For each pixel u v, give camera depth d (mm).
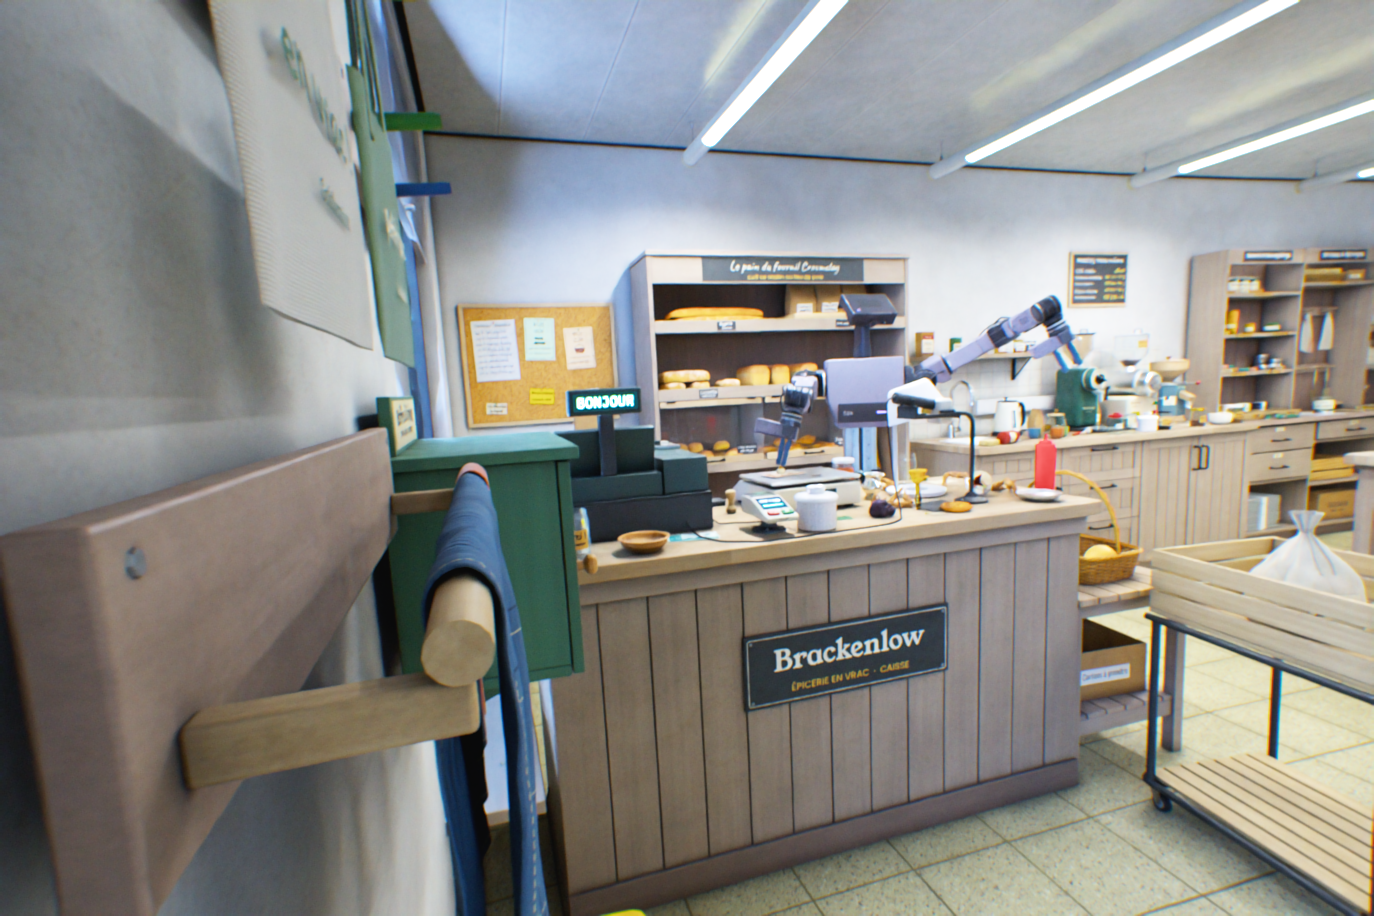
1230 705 2557
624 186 3445
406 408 980
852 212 3860
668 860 1701
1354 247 5164
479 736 537
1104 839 1865
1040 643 2002
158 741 208
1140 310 4617
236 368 423
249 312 458
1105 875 1736
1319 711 2503
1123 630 3304
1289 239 4956
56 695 185
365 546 561
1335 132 3928
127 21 338
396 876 795
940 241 4063
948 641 1895
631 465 1772
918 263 4034
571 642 892
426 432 2821
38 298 244
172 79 379
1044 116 2913
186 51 405
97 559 186
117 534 196
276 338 514
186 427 345
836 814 1846
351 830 603
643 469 1786
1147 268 4590
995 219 4166
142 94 342
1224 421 4150
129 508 213
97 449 267
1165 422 4009
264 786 407
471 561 296
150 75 353
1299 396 5150
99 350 276
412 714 239
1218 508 4222
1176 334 4745
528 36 2333
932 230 4037
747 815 1758
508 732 334
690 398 3299
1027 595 1964
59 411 247
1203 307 4627
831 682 1778
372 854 679
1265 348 4919
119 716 191
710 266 3252
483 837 489
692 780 1694
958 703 1934
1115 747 2303
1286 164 4480
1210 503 4195
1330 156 4390
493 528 483
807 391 2031
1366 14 2616
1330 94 3354
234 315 429
